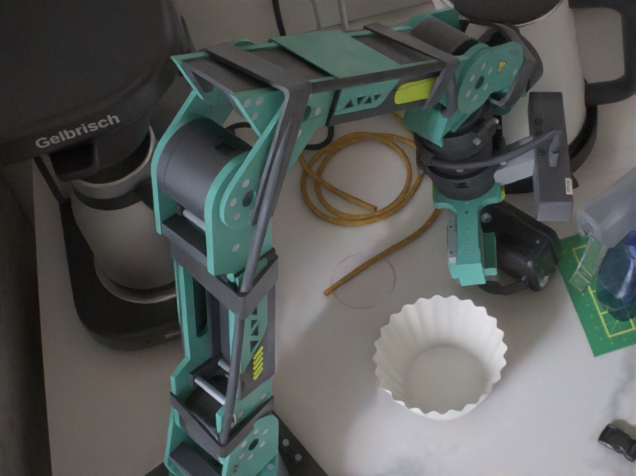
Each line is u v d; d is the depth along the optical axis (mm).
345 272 1168
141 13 936
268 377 895
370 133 1246
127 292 1152
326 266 1175
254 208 758
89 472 1090
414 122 953
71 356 1166
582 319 1092
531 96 1031
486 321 1053
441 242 1169
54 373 1158
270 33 1277
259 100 711
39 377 1270
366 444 1061
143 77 898
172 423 950
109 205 1044
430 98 854
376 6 1273
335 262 1176
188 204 749
